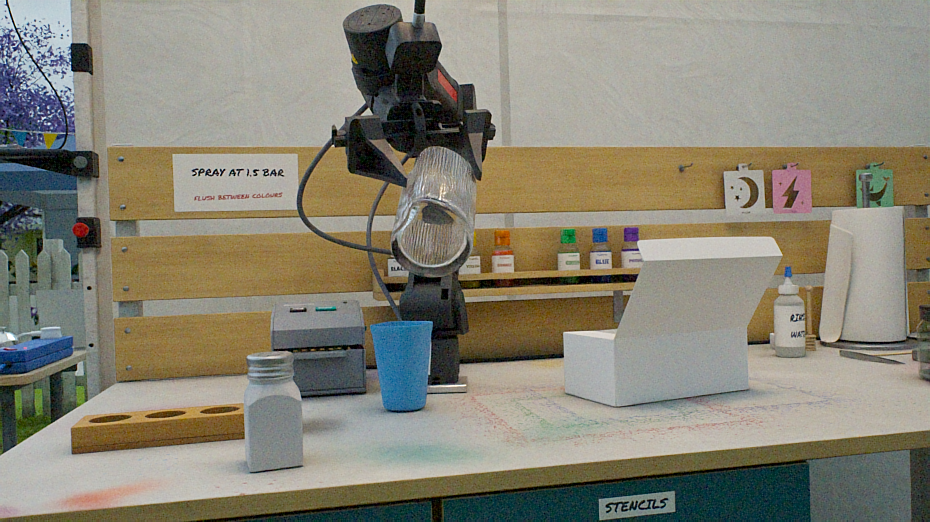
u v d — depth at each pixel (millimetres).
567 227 1303
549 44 1517
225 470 636
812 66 1646
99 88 1339
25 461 688
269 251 1197
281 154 1199
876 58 1680
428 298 957
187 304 1373
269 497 573
